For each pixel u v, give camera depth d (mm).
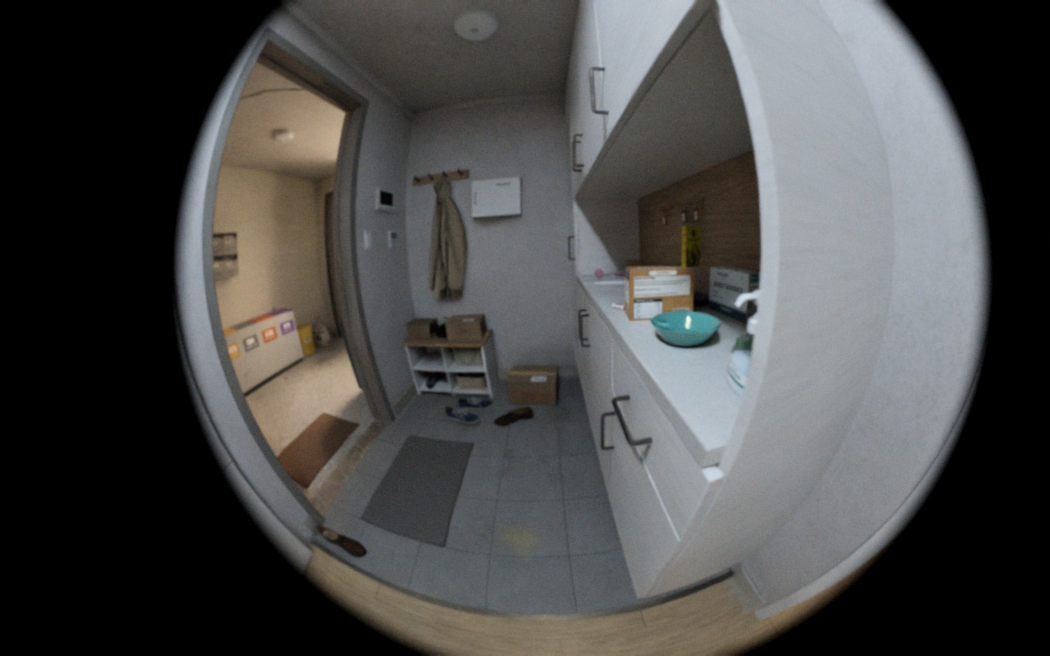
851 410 211
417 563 358
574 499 840
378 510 533
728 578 310
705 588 302
